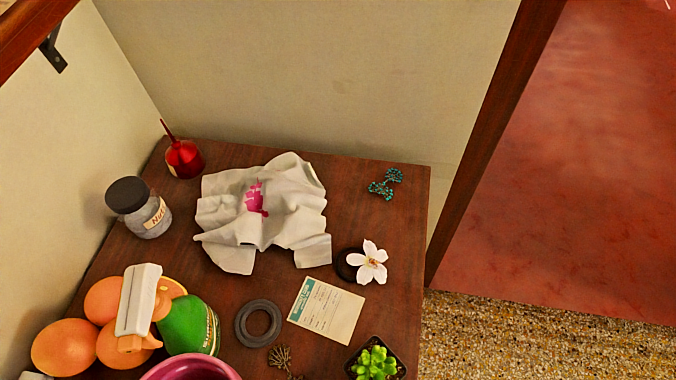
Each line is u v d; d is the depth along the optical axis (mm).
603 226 1503
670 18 2177
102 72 647
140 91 747
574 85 1921
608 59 2014
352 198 702
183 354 448
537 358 1259
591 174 1635
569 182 1618
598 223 1511
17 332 553
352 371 501
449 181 836
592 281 1389
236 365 557
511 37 533
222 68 677
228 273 633
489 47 552
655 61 1993
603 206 1551
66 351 511
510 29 525
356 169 737
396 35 562
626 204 1552
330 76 649
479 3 502
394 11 531
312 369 551
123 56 690
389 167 736
